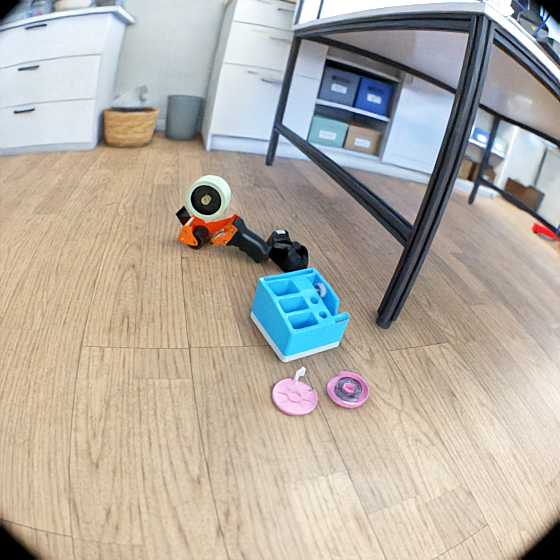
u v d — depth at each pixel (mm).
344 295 810
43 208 868
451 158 524
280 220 1092
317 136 1784
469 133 502
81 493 304
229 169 1447
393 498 391
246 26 1306
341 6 1240
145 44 1592
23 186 974
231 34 1315
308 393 543
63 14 925
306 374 580
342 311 755
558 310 1032
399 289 671
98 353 509
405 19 586
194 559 277
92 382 459
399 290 673
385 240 1143
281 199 1253
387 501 387
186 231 817
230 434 451
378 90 1668
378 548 319
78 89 1208
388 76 1632
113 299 628
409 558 301
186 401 482
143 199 1035
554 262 1587
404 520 358
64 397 417
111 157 1356
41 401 395
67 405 408
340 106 1689
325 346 631
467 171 2344
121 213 929
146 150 1513
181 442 420
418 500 388
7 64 961
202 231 847
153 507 325
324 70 1571
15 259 642
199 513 335
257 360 586
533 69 438
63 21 963
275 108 1597
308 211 1207
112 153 1408
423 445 480
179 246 842
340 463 438
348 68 1815
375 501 386
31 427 352
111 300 624
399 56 1224
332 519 357
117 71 1639
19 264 632
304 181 1507
